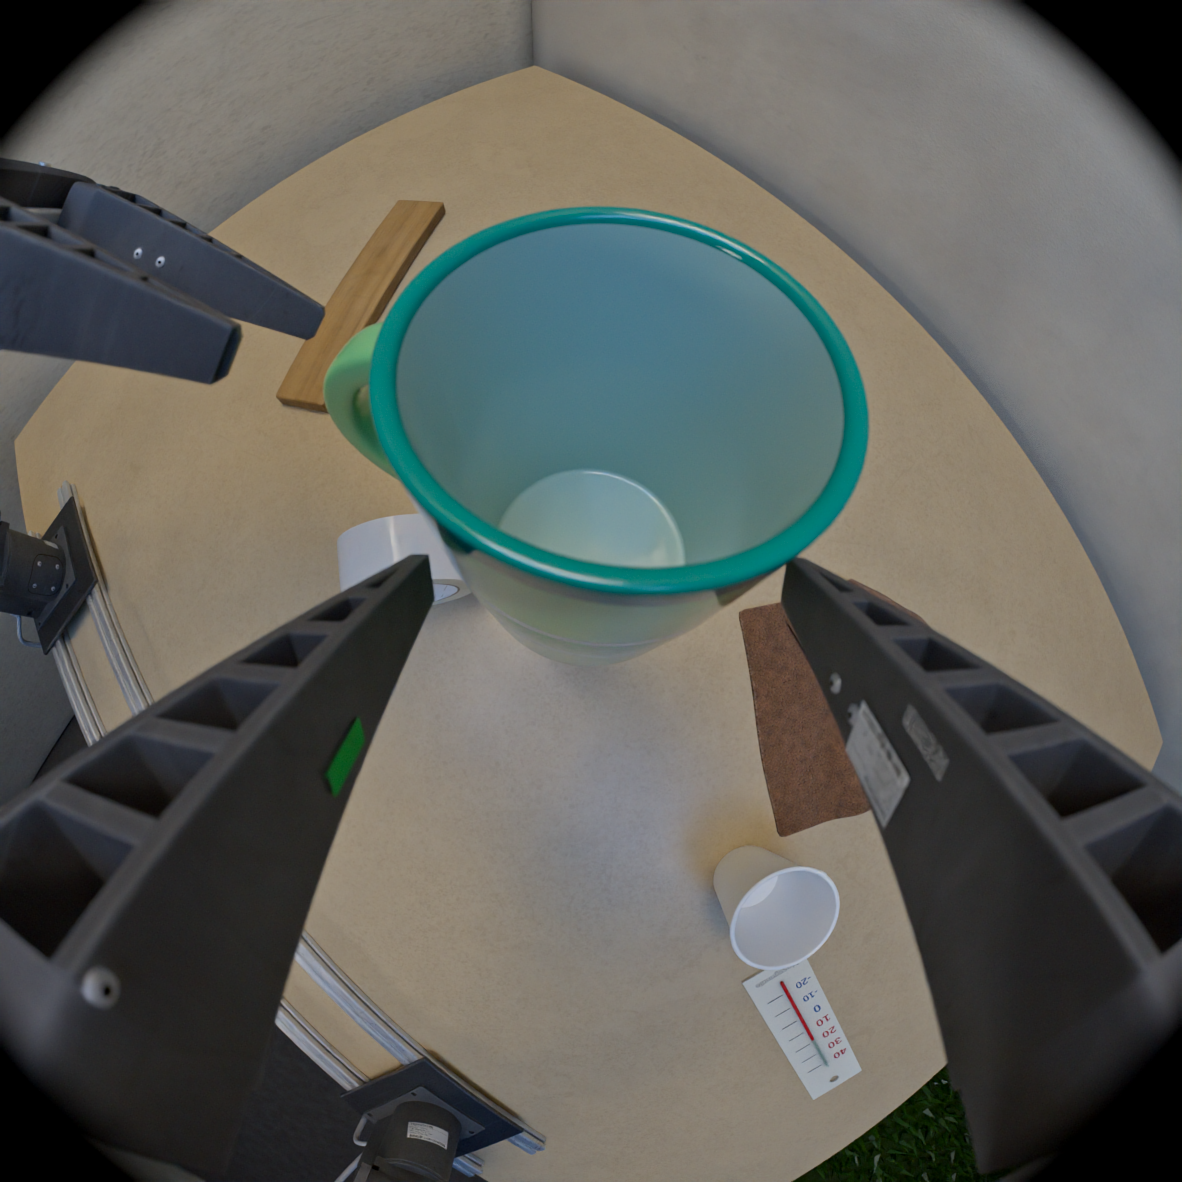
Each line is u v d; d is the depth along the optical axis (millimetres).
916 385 449
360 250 456
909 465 433
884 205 415
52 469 409
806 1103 325
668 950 359
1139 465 330
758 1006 346
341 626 71
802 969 352
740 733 390
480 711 387
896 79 268
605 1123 322
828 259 473
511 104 512
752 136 469
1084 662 408
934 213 371
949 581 415
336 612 80
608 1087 332
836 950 359
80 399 425
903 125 311
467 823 373
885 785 59
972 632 408
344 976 339
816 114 377
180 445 416
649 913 364
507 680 391
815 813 376
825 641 83
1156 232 164
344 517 408
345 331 418
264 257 456
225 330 62
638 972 355
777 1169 304
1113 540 414
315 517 407
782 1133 317
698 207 478
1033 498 436
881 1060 333
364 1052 329
